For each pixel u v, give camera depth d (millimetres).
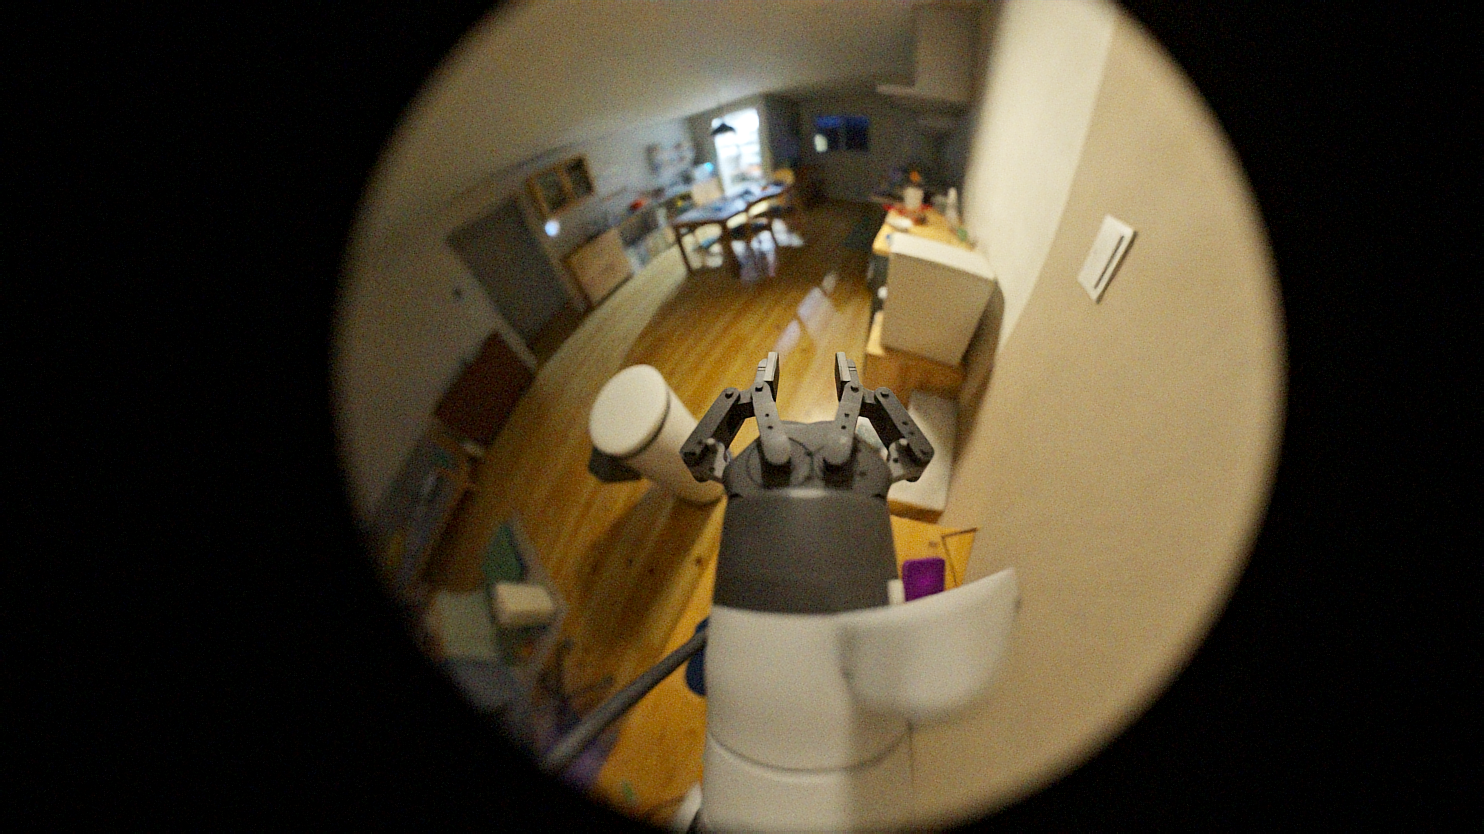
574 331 2305
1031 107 223
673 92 1309
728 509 87
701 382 1613
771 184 2510
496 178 740
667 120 2314
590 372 1783
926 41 460
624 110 1234
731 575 60
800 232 3128
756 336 1846
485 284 1454
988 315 683
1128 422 111
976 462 523
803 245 2821
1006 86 291
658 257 3260
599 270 2365
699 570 878
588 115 927
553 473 1140
